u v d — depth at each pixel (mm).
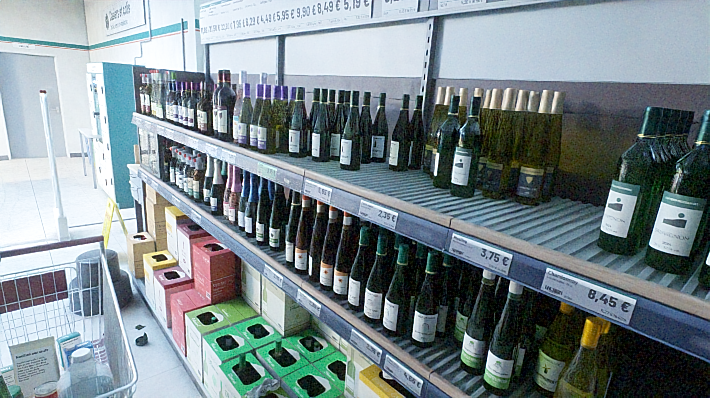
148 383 2351
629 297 663
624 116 1168
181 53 4122
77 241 1804
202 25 3277
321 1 2048
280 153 1767
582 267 718
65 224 4164
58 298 1744
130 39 5604
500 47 1433
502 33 1420
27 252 1687
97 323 2885
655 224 748
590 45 1215
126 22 5570
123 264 3823
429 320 1148
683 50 1051
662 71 1090
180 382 2377
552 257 757
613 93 1181
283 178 1478
